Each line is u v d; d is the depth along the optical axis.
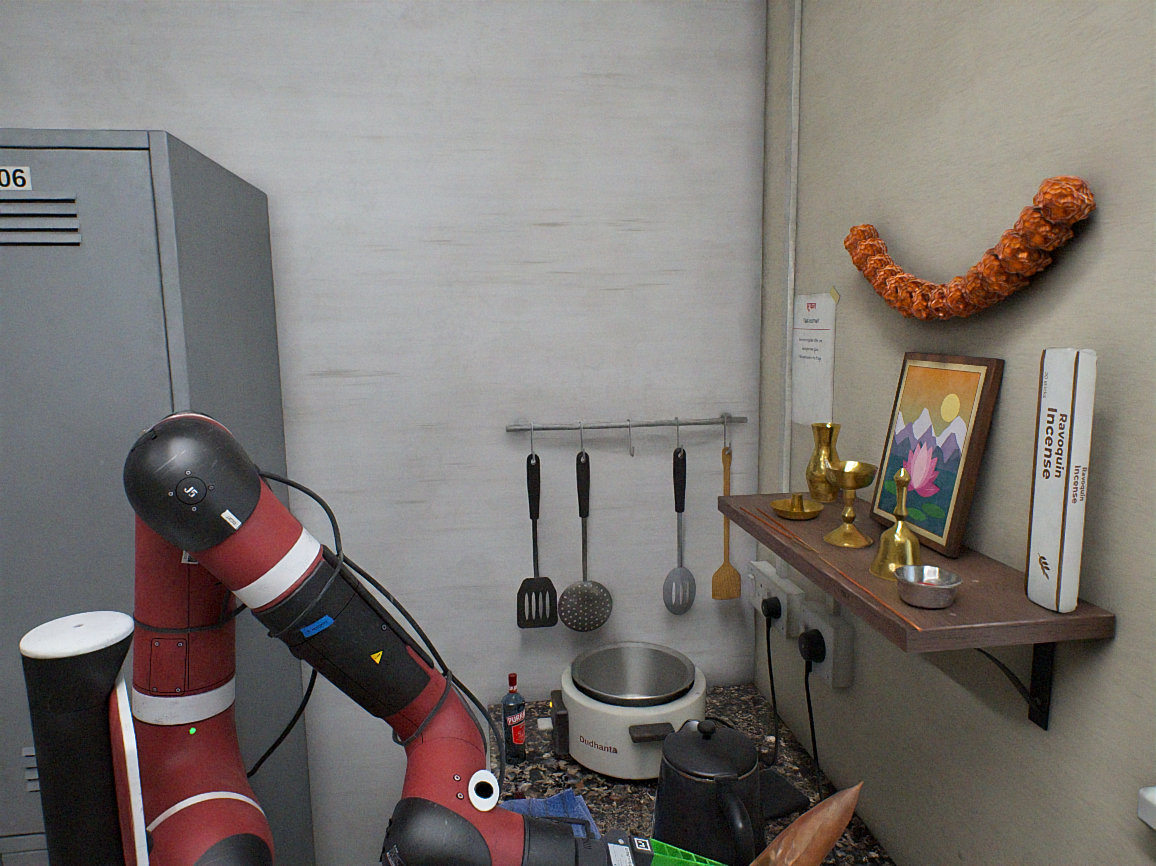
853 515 0.886
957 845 0.913
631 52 1.364
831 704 1.228
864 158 1.067
